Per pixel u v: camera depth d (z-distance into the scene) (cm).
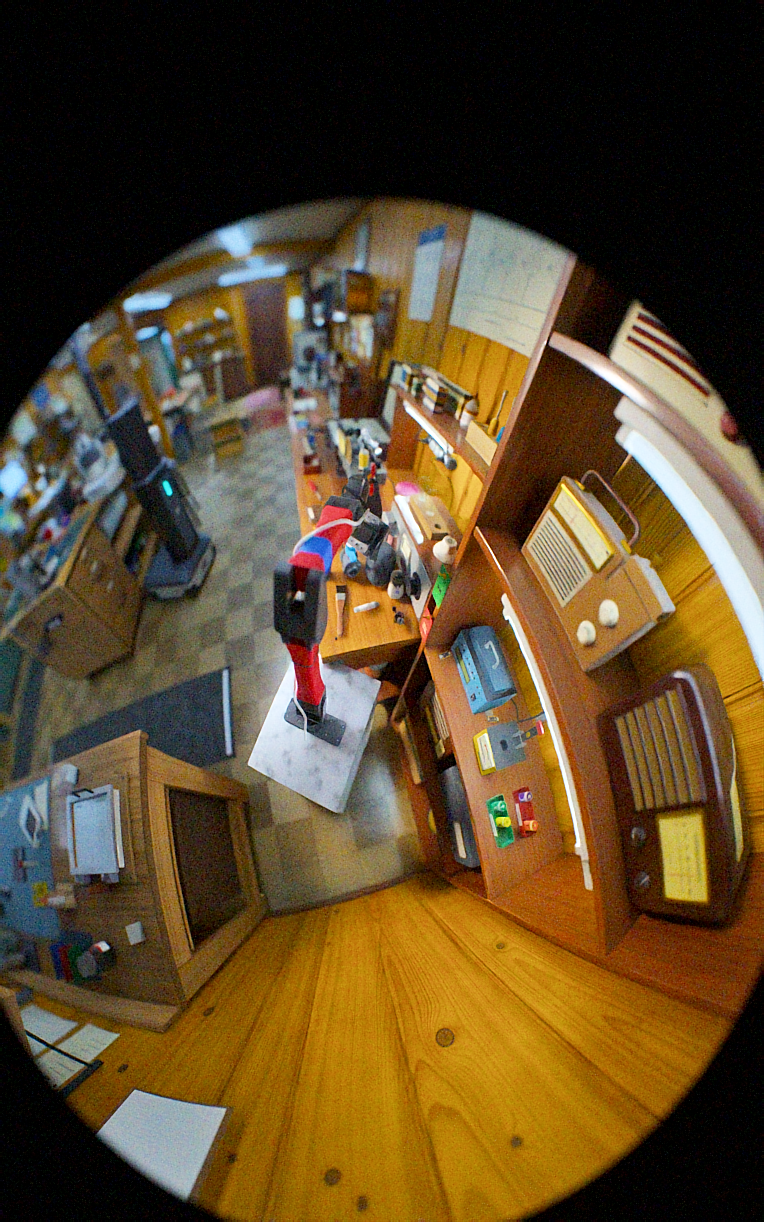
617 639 27.2
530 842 68.4
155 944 42.1
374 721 158.2
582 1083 11.2
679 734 18.0
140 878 46.3
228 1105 17.2
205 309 149.5
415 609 85.6
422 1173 8.9
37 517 111.5
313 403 150.6
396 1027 35.0
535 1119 10.4
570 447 25.7
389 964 58.2
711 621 19.8
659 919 21.0
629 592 23.1
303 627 43.1
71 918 36.9
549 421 22.4
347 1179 8.9
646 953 18.1
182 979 44.0
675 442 7.2
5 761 105.3
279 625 43.7
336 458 88.5
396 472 114.6
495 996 34.1
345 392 117.4
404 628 85.5
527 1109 12.0
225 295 142.8
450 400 61.5
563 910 41.6
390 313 67.4
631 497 28.4
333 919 101.5
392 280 51.6
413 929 74.6
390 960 60.0
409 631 85.4
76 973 27.7
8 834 35.5
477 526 42.0
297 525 199.5
